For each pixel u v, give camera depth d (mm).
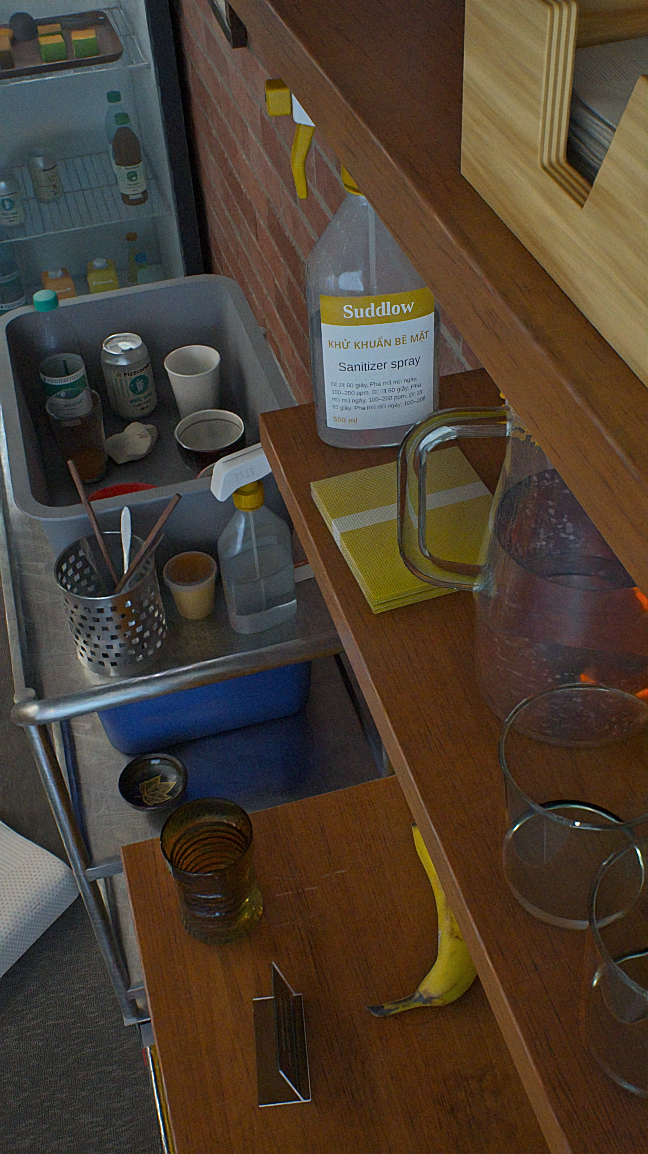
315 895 1090
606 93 337
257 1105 953
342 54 482
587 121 334
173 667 1389
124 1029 1952
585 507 311
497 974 531
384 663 671
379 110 438
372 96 448
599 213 304
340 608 706
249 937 1062
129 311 1744
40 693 1369
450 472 772
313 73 484
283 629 1425
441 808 597
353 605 706
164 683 1238
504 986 526
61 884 2075
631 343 303
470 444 816
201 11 2204
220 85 2183
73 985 2014
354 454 814
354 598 711
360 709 1732
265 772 1671
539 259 348
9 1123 1849
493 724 635
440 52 478
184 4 2371
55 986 2014
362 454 813
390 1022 998
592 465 300
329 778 1658
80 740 1730
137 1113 1851
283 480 807
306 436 832
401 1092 954
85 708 1225
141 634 1352
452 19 505
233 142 2168
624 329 305
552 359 313
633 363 304
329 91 466
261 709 1711
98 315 1735
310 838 1135
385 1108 946
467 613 697
